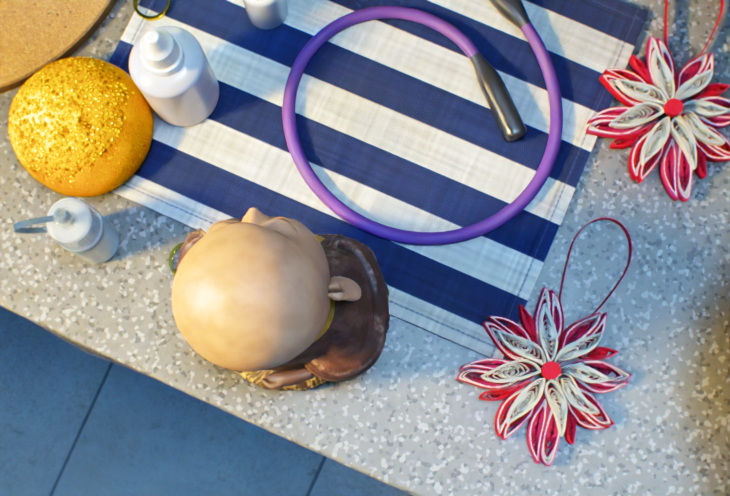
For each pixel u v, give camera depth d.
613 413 0.595
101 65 0.602
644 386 0.597
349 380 0.600
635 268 0.607
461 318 0.601
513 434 0.594
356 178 0.615
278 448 1.493
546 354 0.586
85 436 1.500
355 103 0.622
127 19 0.636
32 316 0.609
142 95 0.605
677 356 0.599
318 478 1.485
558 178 0.613
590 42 0.625
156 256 0.613
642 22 0.627
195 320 0.453
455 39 0.619
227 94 0.624
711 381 0.596
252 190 0.614
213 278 0.449
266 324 0.448
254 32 0.630
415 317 0.601
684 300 0.604
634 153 0.607
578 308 0.604
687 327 0.601
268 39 0.629
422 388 0.599
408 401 0.598
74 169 0.589
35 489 1.489
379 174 0.615
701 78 0.611
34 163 0.593
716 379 0.596
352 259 0.526
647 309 0.603
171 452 1.494
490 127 0.618
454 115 0.619
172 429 1.499
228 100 0.623
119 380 1.511
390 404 0.598
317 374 0.547
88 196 0.605
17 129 0.593
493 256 0.606
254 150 0.618
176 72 0.563
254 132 0.620
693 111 0.608
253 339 0.450
